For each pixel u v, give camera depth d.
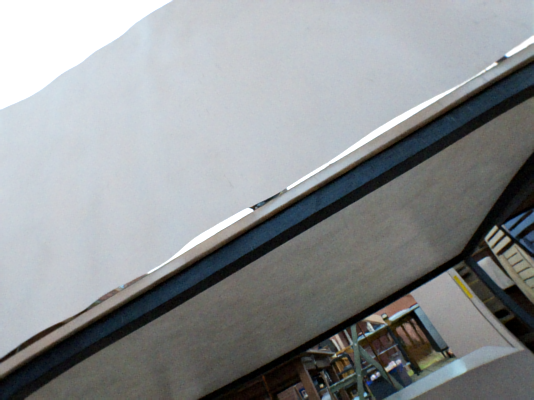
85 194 0.573
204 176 0.471
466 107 0.396
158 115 0.603
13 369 0.447
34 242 0.554
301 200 0.417
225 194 0.438
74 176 0.621
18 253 0.565
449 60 0.428
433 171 0.539
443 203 0.705
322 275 0.738
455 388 0.703
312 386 1.922
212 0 0.800
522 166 0.748
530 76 0.386
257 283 0.597
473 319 2.178
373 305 1.435
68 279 0.479
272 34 0.603
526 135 0.600
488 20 0.426
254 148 0.476
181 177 0.488
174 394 1.148
